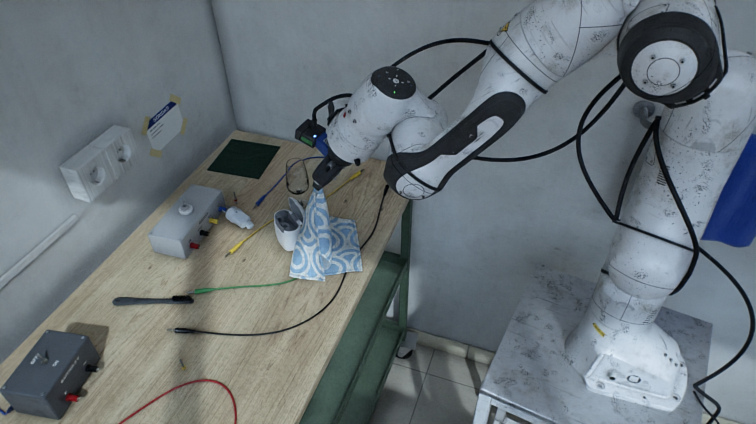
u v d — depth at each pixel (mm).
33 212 1109
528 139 1420
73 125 1152
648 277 811
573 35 716
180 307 1178
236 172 1522
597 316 1017
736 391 1727
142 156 1367
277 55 1521
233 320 1151
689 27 625
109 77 1214
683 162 761
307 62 1502
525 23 748
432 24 1315
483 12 1257
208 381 1045
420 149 868
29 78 1036
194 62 1476
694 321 1189
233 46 1552
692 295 1554
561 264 1645
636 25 664
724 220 1278
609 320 995
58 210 1165
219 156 1577
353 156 974
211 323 1146
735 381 1703
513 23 768
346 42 1423
